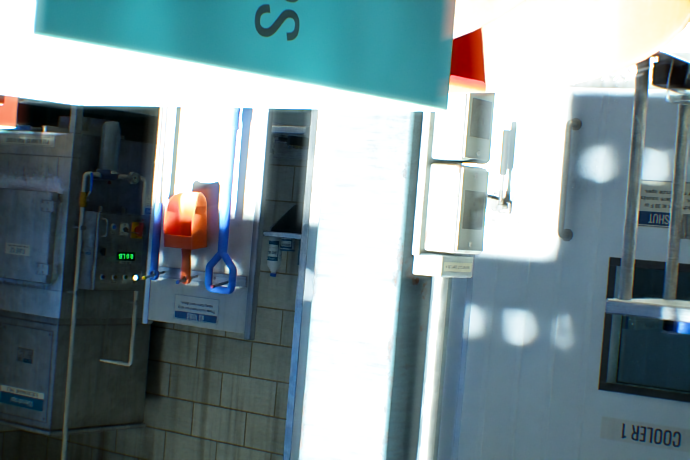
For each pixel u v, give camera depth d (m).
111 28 0.423
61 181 7.735
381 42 0.520
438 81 0.548
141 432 8.743
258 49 0.472
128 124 8.919
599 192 4.598
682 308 2.559
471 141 1.872
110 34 0.423
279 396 8.136
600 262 4.587
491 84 0.884
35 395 7.990
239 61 0.465
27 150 7.906
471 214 1.884
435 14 0.544
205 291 5.674
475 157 1.883
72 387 8.034
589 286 4.604
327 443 1.922
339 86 0.504
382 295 1.882
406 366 1.898
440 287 1.902
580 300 4.622
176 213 5.669
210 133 5.695
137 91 0.578
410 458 1.923
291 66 0.484
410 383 1.909
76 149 7.718
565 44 0.850
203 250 5.689
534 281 4.723
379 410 1.876
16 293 7.908
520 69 0.871
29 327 8.047
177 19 0.443
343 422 1.909
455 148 1.865
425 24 0.540
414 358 1.913
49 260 7.719
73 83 0.562
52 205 7.688
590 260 4.606
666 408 4.432
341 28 0.503
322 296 1.938
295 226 8.113
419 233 1.882
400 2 0.527
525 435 4.716
